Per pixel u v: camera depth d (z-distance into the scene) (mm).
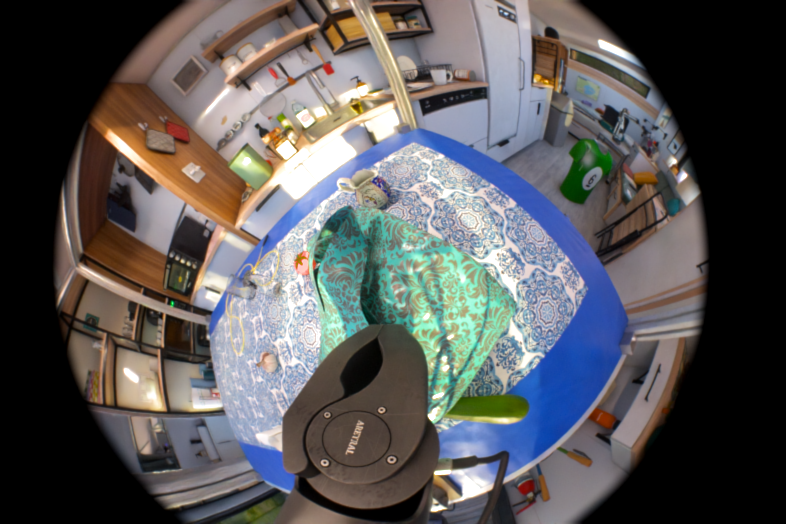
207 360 720
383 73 610
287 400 270
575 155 428
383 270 188
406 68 502
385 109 470
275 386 295
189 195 283
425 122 593
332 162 586
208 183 404
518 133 853
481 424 144
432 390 145
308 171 574
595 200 595
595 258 138
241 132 526
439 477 96
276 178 496
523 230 239
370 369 104
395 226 181
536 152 1079
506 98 506
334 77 538
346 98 707
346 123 483
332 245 169
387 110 476
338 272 166
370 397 57
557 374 119
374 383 65
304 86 512
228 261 776
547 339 157
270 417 259
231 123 433
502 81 381
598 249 478
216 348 473
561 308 161
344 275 165
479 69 350
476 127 703
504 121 694
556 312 164
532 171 1041
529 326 182
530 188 257
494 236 260
